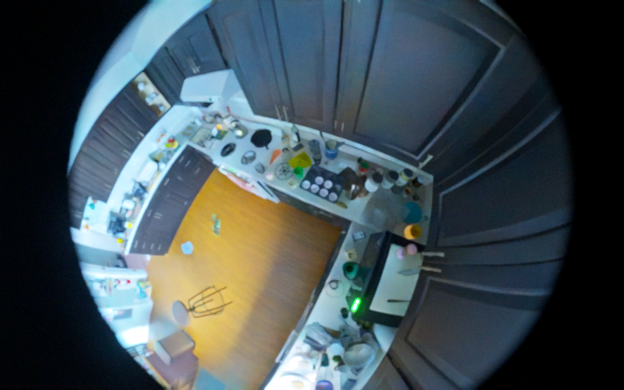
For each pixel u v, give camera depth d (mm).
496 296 117
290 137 1382
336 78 442
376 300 541
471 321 136
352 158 1256
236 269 1607
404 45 244
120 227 766
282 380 444
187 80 663
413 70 297
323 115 655
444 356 125
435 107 357
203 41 366
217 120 1571
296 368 518
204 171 2038
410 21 176
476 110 265
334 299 780
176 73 618
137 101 685
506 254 140
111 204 717
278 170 1193
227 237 1801
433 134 452
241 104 1251
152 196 1189
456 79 239
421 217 932
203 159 1949
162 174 1274
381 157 1140
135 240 932
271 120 1333
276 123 1351
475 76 193
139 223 1010
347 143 1195
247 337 1169
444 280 301
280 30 318
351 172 1163
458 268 271
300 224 1899
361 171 1158
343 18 245
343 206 1031
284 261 1684
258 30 320
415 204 980
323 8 223
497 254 166
